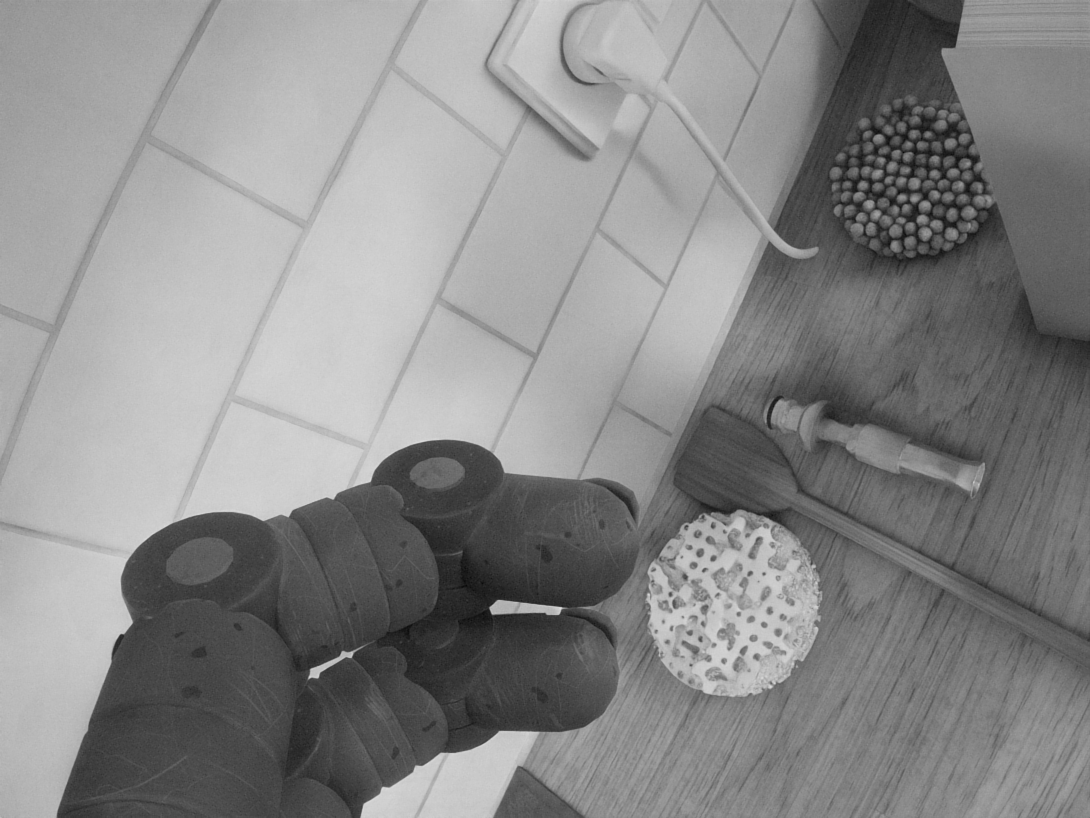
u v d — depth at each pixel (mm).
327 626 107
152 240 282
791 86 509
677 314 501
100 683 320
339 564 108
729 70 463
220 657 90
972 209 428
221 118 284
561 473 475
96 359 281
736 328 535
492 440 430
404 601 113
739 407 517
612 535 115
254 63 285
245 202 301
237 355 320
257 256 312
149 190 275
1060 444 386
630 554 117
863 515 446
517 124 375
